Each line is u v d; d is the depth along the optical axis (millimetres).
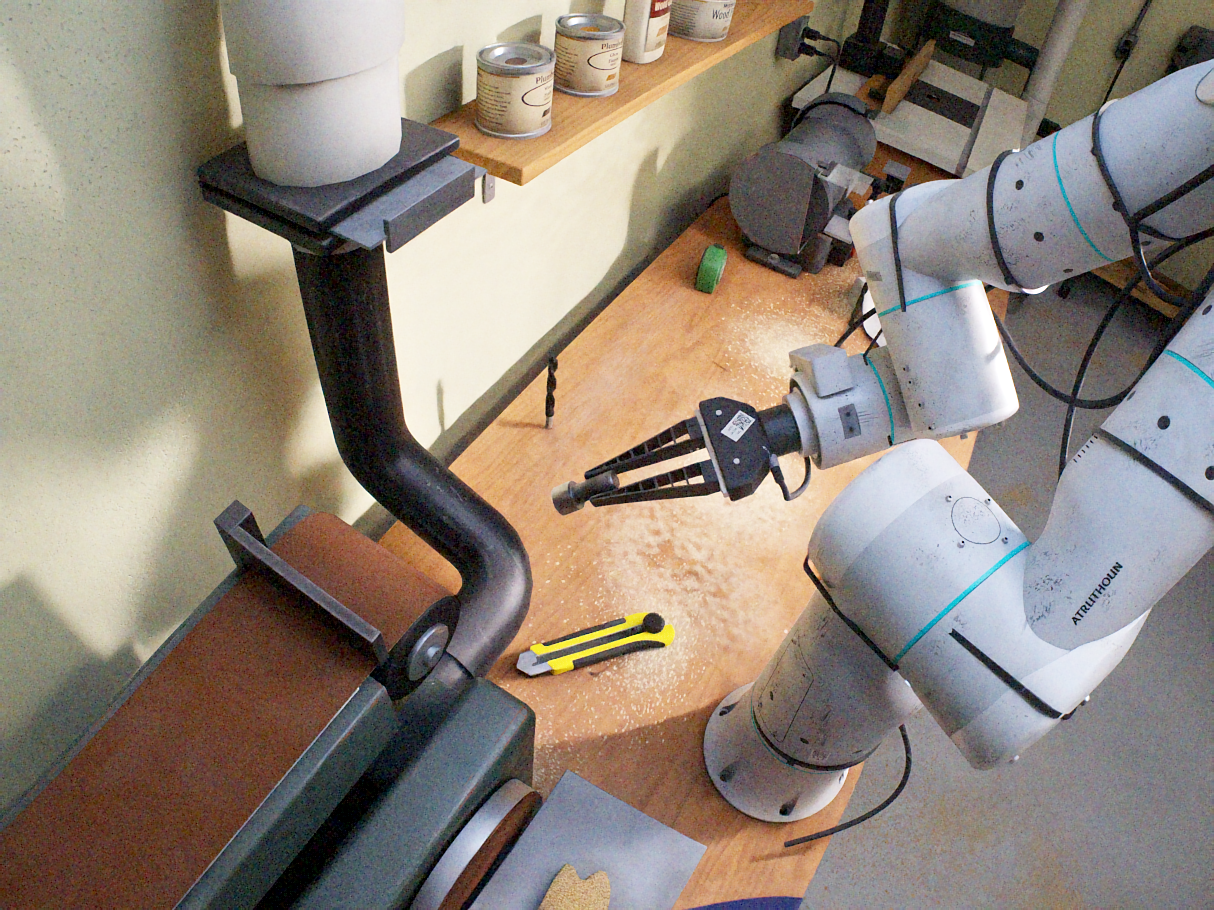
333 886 385
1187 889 1321
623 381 1072
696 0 861
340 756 366
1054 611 368
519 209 919
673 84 820
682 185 1399
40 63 327
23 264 375
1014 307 2741
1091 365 2576
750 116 1572
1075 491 376
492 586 667
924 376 596
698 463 714
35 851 285
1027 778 1503
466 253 861
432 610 421
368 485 670
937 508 425
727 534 919
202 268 523
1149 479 337
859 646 478
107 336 465
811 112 1322
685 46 889
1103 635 359
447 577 840
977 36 2399
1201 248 2678
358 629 364
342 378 573
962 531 415
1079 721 1605
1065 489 387
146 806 312
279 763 342
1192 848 1381
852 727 523
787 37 1471
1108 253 439
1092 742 1566
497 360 1064
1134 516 341
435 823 422
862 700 502
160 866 293
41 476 452
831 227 1130
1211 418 316
